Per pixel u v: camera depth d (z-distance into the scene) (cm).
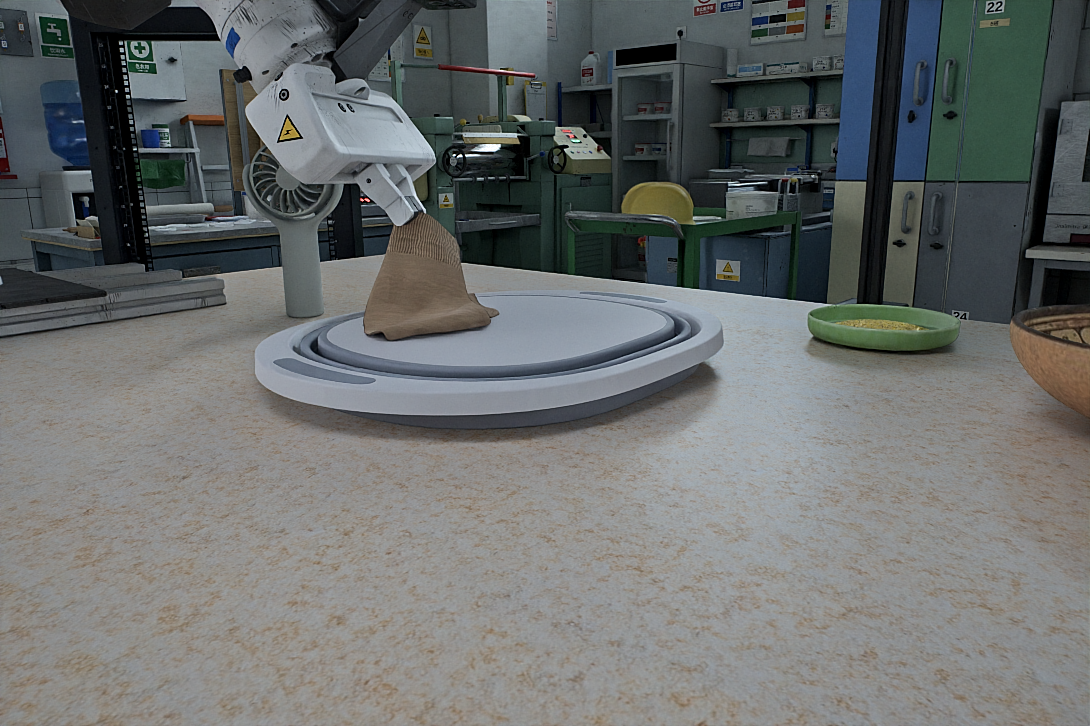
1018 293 251.7
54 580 32.9
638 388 55.0
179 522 38.0
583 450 46.7
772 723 24.2
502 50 553.5
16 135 383.0
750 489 41.0
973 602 30.5
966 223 253.7
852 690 25.6
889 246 270.5
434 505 39.6
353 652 27.9
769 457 45.3
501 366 51.9
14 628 29.6
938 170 256.2
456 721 24.4
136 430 51.1
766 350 69.9
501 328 63.3
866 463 44.3
